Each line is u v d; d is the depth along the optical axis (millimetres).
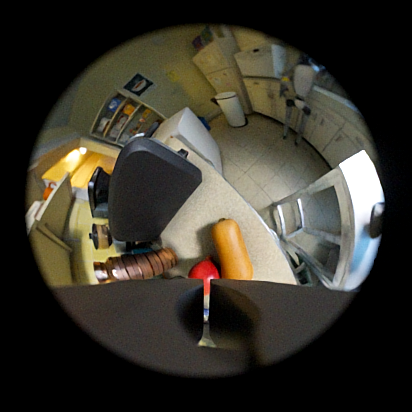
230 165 1122
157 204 152
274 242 111
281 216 631
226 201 171
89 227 139
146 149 77
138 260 124
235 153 1099
